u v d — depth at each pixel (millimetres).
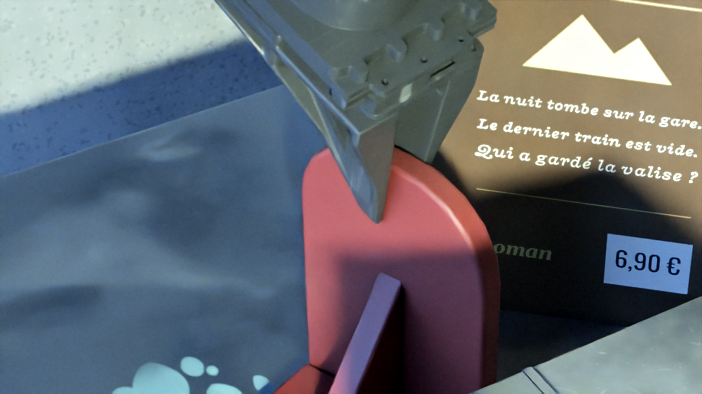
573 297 1034
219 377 998
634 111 954
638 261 1013
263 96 1162
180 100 1416
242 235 1075
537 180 988
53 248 1058
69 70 1348
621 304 1033
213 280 1048
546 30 931
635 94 948
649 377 693
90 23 1335
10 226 1068
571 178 985
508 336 1032
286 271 1057
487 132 974
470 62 850
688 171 973
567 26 929
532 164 982
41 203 1083
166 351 1009
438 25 833
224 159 1119
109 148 1120
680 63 934
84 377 992
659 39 927
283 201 1097
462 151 983
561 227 1005
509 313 1044
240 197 1097
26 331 1013
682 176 975
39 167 1105
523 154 979
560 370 693
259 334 1022
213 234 1074
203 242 1069
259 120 1146
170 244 1066
